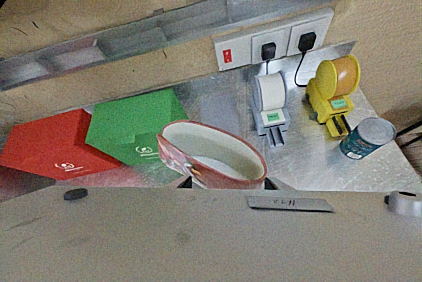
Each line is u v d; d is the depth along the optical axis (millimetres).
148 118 428
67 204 50
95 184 585
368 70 665
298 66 537
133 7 402
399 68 675
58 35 437
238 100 615
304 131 522
